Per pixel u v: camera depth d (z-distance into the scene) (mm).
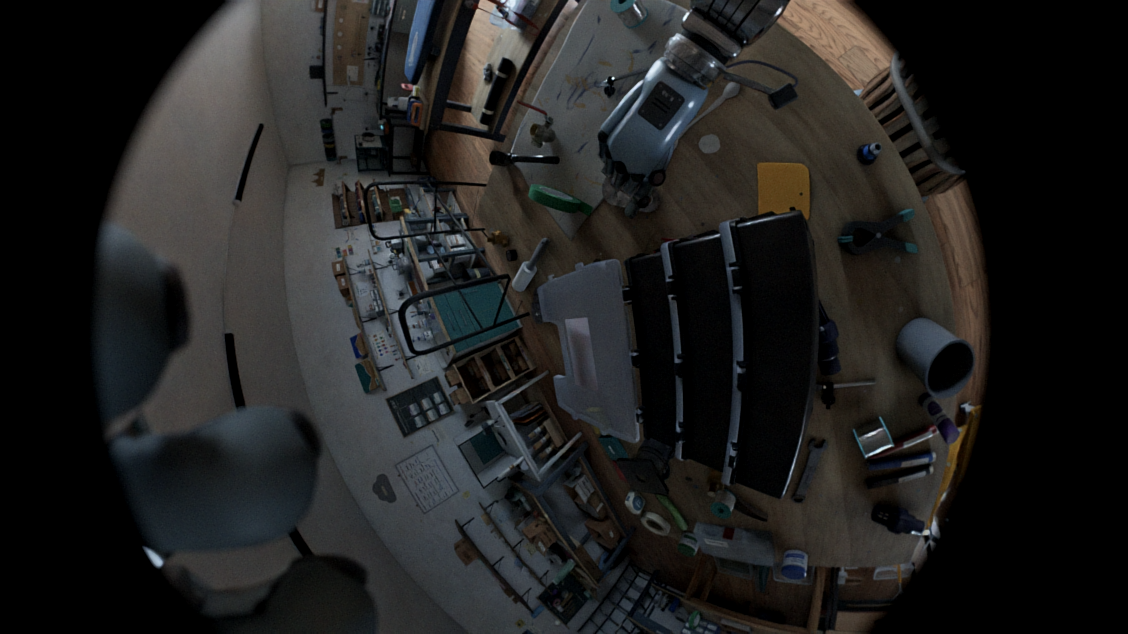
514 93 1111
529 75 1130
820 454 197
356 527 1093
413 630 678
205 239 462
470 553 1486
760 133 168
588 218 447
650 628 1213
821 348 172
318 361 1591
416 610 901
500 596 1515
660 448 360
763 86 84
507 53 932
